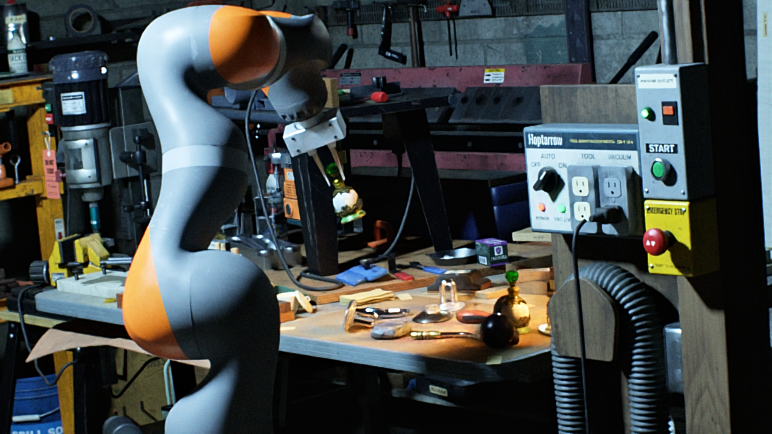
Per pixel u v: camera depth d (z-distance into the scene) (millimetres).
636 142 2745
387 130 4170
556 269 3001
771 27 4964
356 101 3954
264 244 4284
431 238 4021
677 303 2815
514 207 4216
